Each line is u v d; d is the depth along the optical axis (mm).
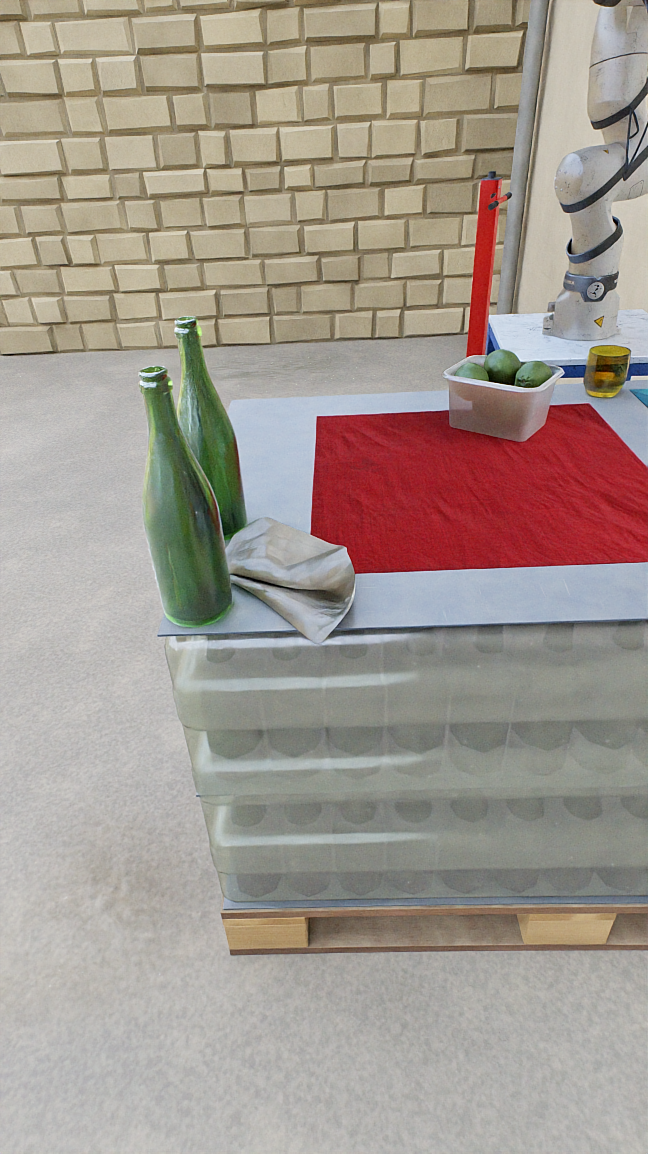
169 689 1815
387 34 3525
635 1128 1018
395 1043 1115
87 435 3302
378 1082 1074
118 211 3985
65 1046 1138
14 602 2180
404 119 3740
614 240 1526
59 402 3701
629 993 1162
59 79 3653
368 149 3809
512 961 1209
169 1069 1102
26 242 4081
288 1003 1170
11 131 3775
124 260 4137
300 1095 1065
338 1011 1157
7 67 3607
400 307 4285
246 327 4348
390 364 3978
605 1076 1069
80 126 3755
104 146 3820
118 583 2240
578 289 1593
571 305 1623
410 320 4318
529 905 1142
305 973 1208
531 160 3649
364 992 1179
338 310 4295
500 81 3631
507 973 1194
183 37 3525
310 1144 1017
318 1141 1020
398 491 1073
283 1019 1151
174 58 3579
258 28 3510
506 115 3718
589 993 1164
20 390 3892
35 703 1798
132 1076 1098
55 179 3889
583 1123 1024
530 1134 1016
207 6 3475
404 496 1058
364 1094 1062
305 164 3859
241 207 3972
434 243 4072
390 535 964
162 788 1550
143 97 3687
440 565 896
